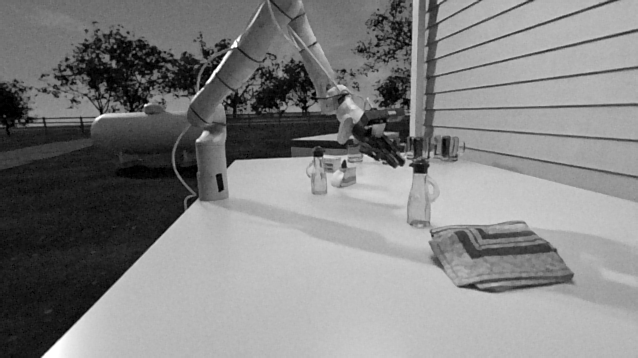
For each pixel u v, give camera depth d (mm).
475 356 368
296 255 644
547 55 1354
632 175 1062
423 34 2295
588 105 1194
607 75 1120
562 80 1292
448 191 1105
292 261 618
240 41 897
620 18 1064
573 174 1266
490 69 1701
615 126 1098
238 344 399
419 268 576
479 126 1805
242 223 844
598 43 1144
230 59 931
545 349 375
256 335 414
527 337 396
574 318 428
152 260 642
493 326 417
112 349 397
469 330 411
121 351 393
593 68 1158
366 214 886
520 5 1483
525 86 1478
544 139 1392
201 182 1075
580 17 1203
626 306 450
